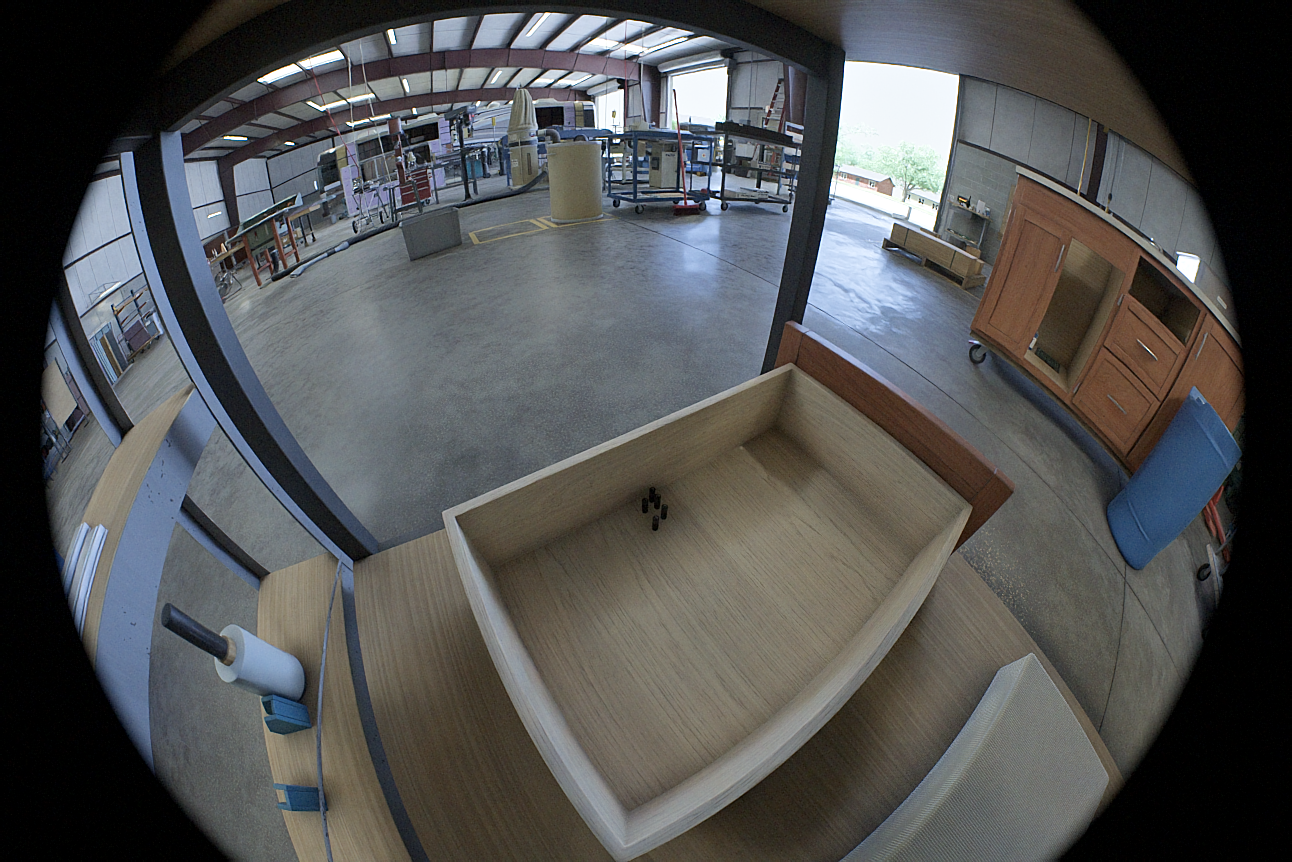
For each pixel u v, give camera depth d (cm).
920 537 38.0
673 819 13.7
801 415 52.0
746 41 23.7
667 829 12.8
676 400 98.3
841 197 849.3
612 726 26.5
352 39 10.3
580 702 28.3
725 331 128.4
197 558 43.5
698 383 104.2
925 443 35.6
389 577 38.3
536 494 35.9
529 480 34.7
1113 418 57.8
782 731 20.0
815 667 30.1
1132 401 47.3
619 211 313.3
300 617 34.8
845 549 40.9
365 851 11.5
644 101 1099.2
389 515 67.4
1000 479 27.0
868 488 44.5
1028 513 64.0
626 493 45.0
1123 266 38.0
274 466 25.7
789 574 39.0
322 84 470.5
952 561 39.6
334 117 882.8
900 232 272.3
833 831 16.4
